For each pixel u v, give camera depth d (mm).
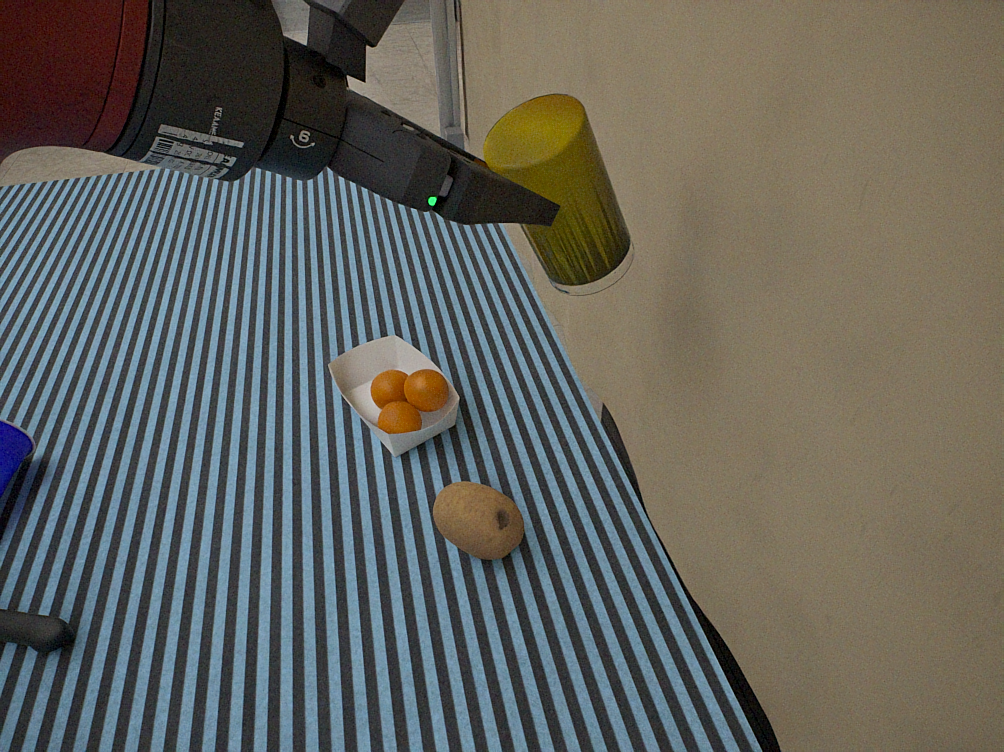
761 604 486
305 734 508
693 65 440
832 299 345
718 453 490
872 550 355
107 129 239
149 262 1029
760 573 478
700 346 483
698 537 551
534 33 775
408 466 708
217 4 245
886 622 350
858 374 342
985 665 284
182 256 1041
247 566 620
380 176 300
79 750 503
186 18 234
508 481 691
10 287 984
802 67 329
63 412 781
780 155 358
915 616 325
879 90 288
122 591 603
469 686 533
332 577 610
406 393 720
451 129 1318
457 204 312
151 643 565
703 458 515
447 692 530
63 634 550
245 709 523
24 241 1086
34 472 712
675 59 469
